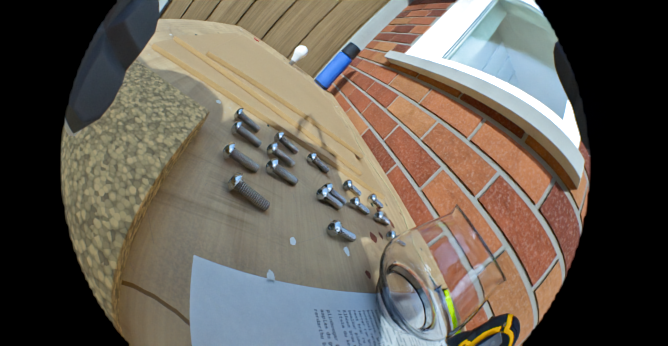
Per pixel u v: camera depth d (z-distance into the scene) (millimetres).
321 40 1183
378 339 108
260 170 171
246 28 1074
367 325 115
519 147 275
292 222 152
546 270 128
